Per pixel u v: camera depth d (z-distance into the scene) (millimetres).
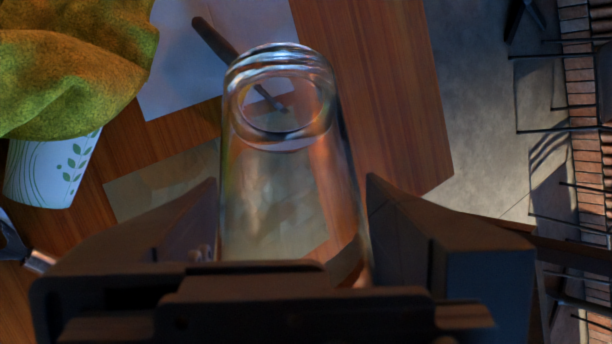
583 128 2273
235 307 81
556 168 2895
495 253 100
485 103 2369
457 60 2201
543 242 618
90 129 369
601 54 2130
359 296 81
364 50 631
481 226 114
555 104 2820
